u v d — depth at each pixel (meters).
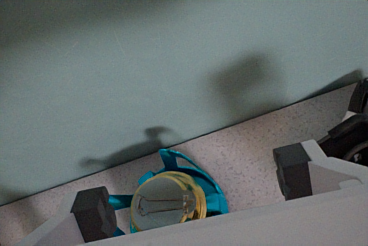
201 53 0.355
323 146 0.272
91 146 0.456
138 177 0.484
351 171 0.131
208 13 0.317
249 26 0.337
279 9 0.326
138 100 0.398
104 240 0.115
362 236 0.094
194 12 0.314
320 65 0.399
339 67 0.407
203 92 0.404
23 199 0.533
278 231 0.101
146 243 0.109
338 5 0.334
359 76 0.427
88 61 0.340
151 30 0.322
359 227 0.096
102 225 0.155
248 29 0.340
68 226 0.147
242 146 0.451
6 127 0.399
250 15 0.327
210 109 0.432
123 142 0.460
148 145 0.475
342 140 0.278
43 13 0.291
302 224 0.102
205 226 0.109
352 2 0.333
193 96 0.407
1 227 0.529
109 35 0.319
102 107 0.398
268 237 0.100
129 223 0.466
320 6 0.331
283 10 0.328
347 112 0.396
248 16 0.327
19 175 0.484
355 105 0.397
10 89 0.353
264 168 0.433
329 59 0.393
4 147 0.428
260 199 0.422
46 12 0.291
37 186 0.516
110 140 0.452
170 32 0.328
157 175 0.412
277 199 0.416
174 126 0.449
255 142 0.447
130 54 0.341
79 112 0.398
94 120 0.414
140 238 0.111
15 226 0.522
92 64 0.344
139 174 0.485
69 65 0.340
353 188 0.111
